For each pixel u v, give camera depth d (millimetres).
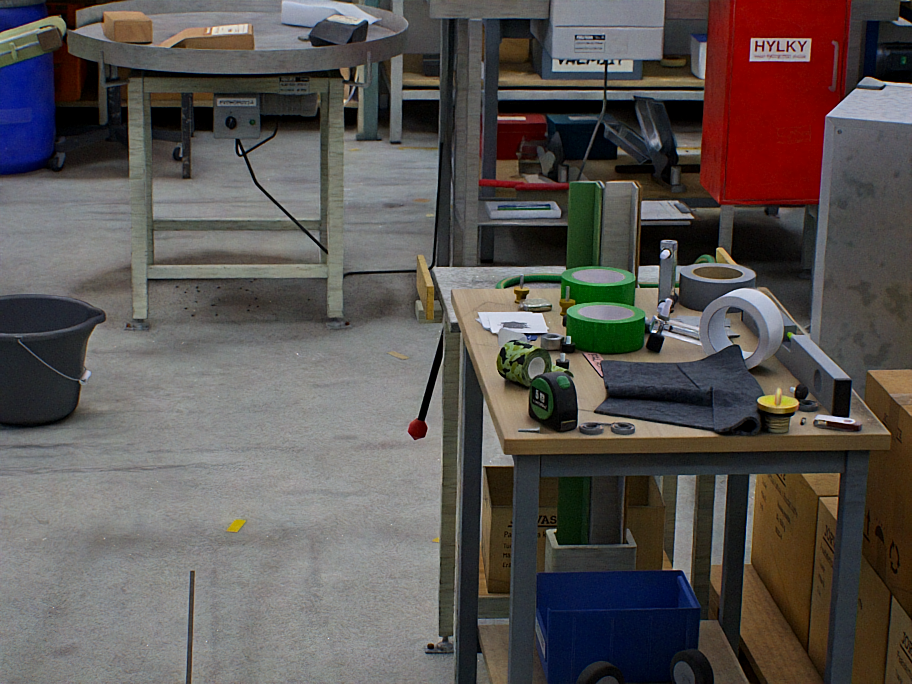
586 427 2867
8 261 6664
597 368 3124
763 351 3100
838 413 2946
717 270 3485
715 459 2904
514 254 6864
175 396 5496
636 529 3827
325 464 5059
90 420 5313
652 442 2863
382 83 8964
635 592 3571
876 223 4634
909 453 3238
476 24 6044
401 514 4776
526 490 2887
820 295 4716
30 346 5155
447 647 4115
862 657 3477
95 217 7198
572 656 3430
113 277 6519
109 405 5420
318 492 4890
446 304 3713
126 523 4694
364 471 5021
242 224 6504
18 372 5179
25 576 4416
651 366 3131
